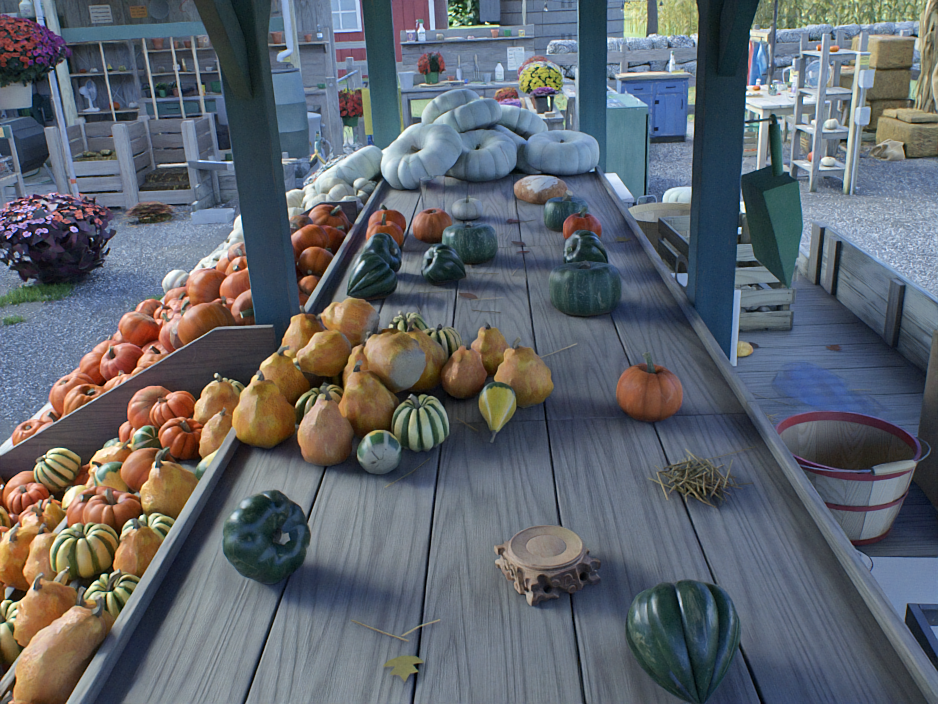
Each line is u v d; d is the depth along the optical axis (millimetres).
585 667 998
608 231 2830
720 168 1928
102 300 6440
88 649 1032
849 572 1122
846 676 966
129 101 12173
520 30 11575
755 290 2964
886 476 1747
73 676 1014
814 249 3447
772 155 1954
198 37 11636
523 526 1271
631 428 1541
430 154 3516
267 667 1023
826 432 2008
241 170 1949
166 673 1022
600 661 1006
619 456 1449
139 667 1033
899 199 8195
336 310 1782
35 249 6678
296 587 1162
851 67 11424
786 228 1897
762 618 1061
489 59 11785
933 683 919
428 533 1266
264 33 1906
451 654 1029
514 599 1118
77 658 1020
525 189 3277
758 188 1925
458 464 1451
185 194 9422
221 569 1208
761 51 11011
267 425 1501
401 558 1212
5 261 6757
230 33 1745
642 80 11534
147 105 11482
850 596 1091
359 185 3513
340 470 1450
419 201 3398
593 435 1523
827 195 8492
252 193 1967
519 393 1605
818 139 8468
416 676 1024
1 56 5998
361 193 3474
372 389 1515
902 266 6271
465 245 2511
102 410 2036
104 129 9880
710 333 1885
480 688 976
